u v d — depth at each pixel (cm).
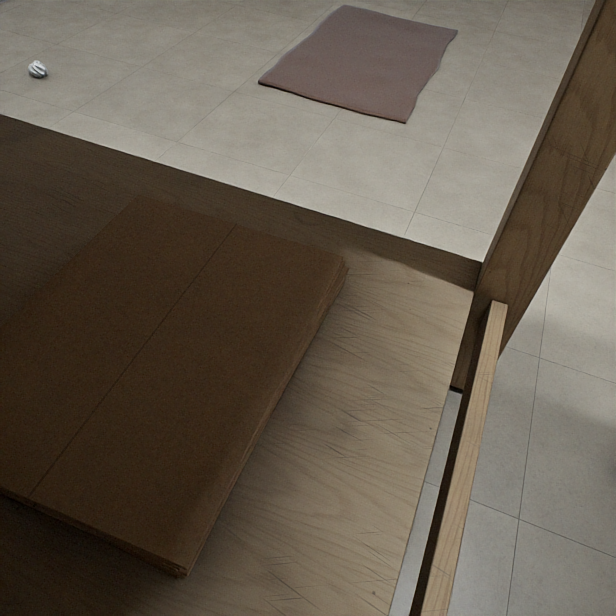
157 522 43.3
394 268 72.2
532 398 85.9
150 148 126.7
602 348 94.3
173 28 175.5
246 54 166.0
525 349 92.8
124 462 46.6
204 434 48.9
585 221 119.6
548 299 101.7
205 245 66.4
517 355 91.8
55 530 46.3
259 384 53.1
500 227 65.5
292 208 79.5
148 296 59.9
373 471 52.1
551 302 101.2
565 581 67.3
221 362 54.5
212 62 160.5
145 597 43.3
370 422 55.8
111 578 44.1
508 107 154.6
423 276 71.5
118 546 44.9
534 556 69.1
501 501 73.8
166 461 46.9
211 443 48.4
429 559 48.5
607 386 88.7
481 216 118.0
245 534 47.2
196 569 45.0
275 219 77.4
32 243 70.3
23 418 48.7
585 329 97.1
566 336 95.6
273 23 184.6
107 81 147.6
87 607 42.5
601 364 91.8
